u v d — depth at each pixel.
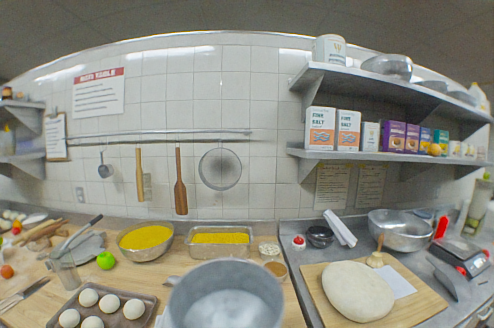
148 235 0.767
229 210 0.946
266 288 0.257
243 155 0.896
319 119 0.685
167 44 0.767
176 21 1.371
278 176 0.927
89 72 0.754
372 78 0.570
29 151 0.784
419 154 0.793
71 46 1.317
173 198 0.917
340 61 0.616
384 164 0.944
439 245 0.610
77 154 0.834
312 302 0.507
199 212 0.939
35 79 0.708
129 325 0.372
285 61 0.820
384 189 0.983
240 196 0.935
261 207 0.954
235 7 1.239
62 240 0.699
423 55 1.472
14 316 0.219
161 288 0.546
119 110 0.806
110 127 0.824
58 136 0.782
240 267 0.281
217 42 0.783
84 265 0.572
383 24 1.190
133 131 0.839
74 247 0.606
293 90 0.839
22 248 0.523
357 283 0.465
